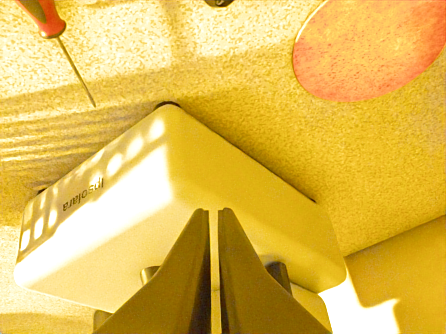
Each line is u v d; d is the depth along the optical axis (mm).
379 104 423
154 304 65
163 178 335
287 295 66
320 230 483
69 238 382
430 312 570
